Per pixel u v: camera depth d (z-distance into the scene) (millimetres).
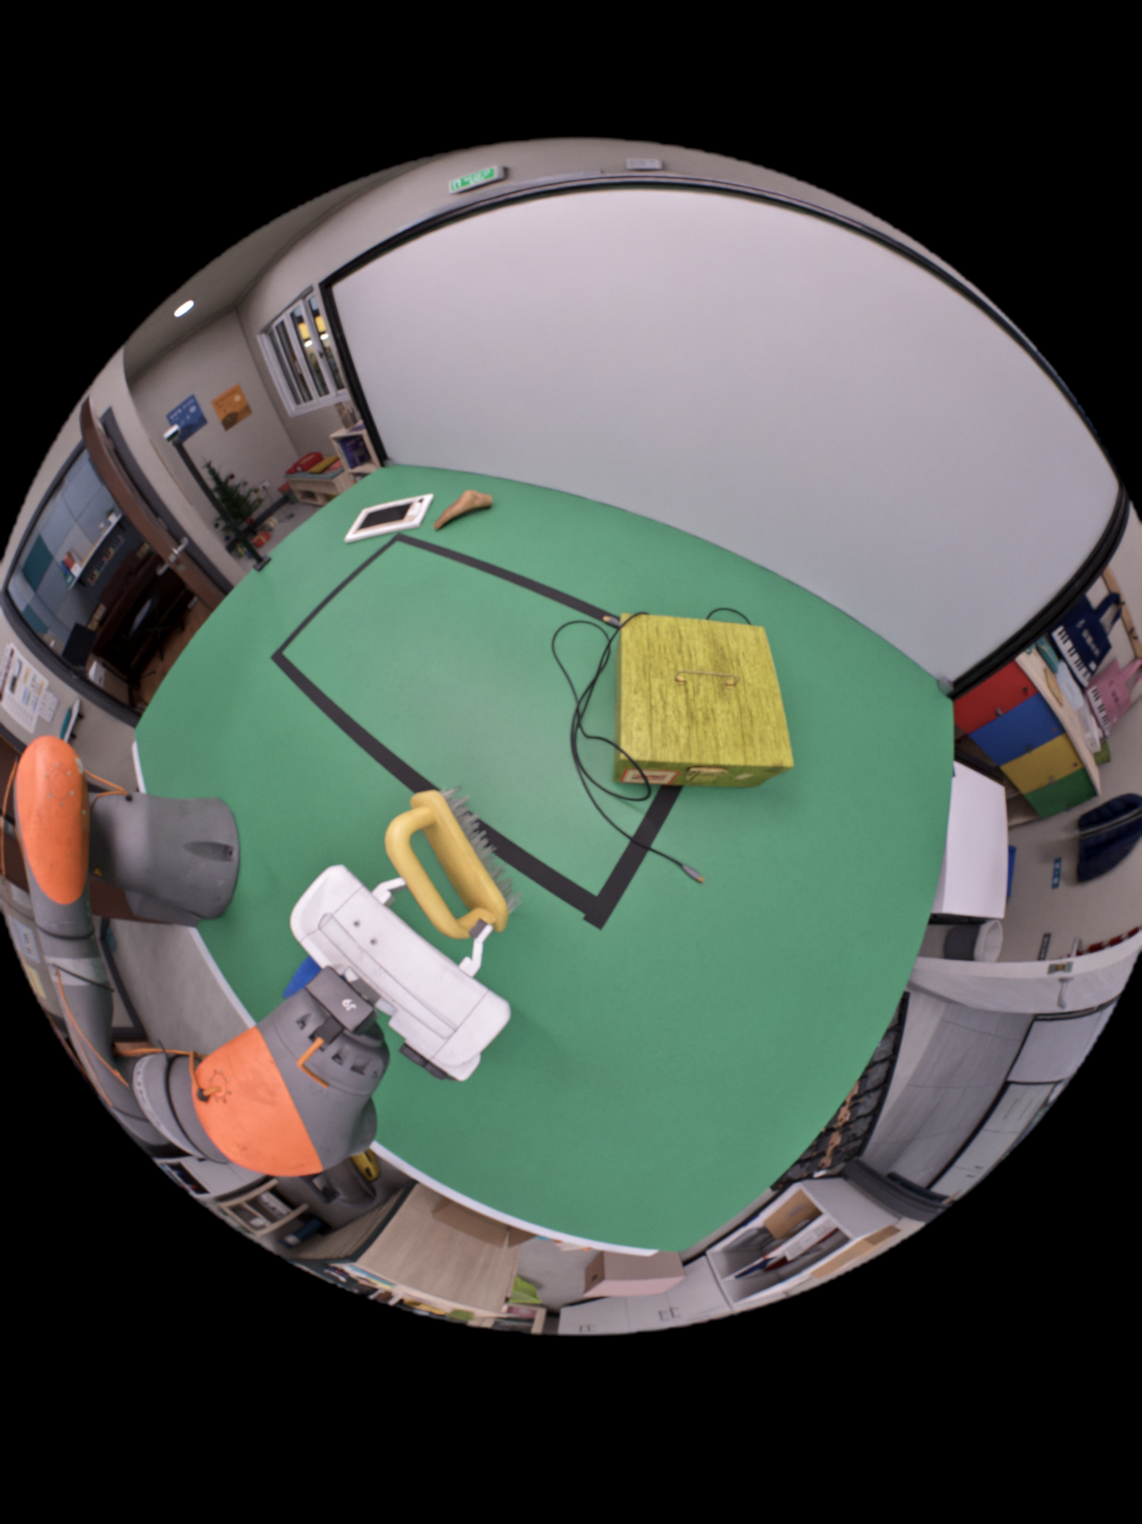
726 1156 228
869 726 481
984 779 630
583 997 349
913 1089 604
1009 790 857
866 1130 503
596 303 297
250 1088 83
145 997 676
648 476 599
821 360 233
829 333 183
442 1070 180
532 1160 242
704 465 515
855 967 335
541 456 676
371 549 687
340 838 426
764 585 607
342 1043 146
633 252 178
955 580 355
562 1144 257
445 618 579
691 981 352
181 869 292
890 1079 605
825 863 400
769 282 152
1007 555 236
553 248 193
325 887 227
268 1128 66
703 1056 309
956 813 602
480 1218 439
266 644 585
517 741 482
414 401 636
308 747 484
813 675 521
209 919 349
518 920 388
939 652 477
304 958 352
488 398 571
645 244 156
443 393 590
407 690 520
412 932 234
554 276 256
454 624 572
